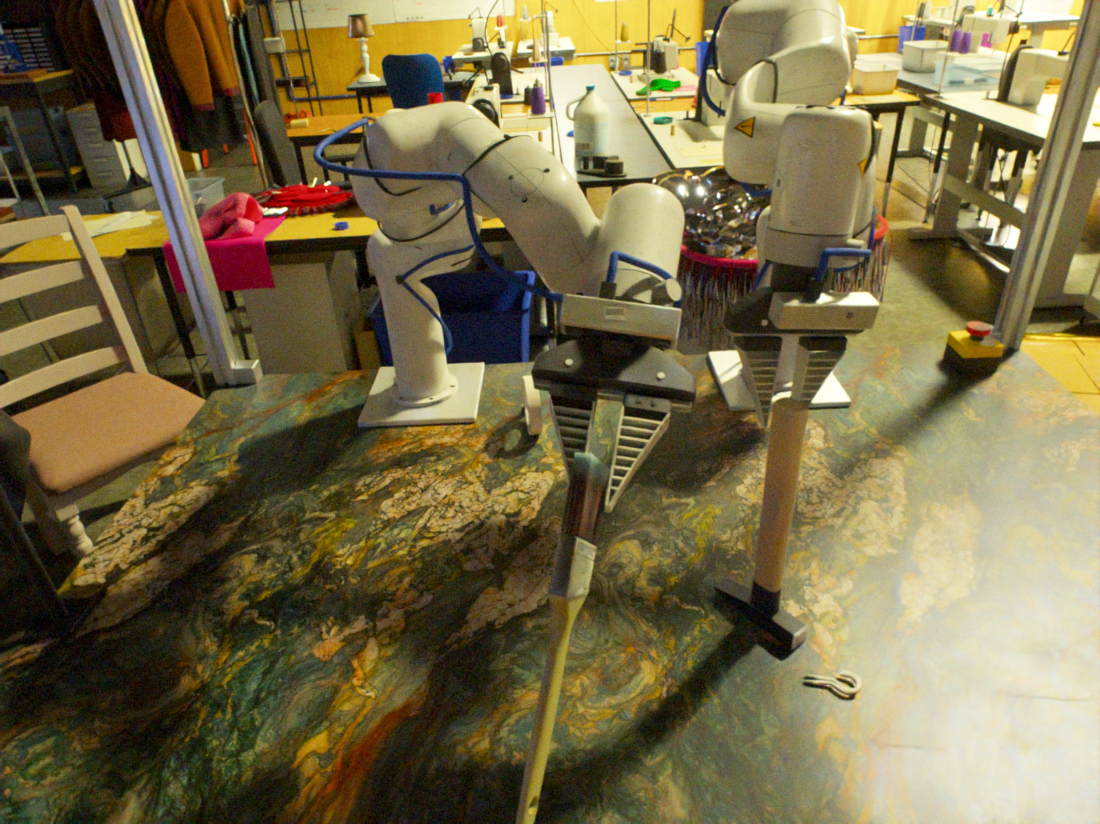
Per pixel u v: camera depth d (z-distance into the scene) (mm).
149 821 725
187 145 5005
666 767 744
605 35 8082
